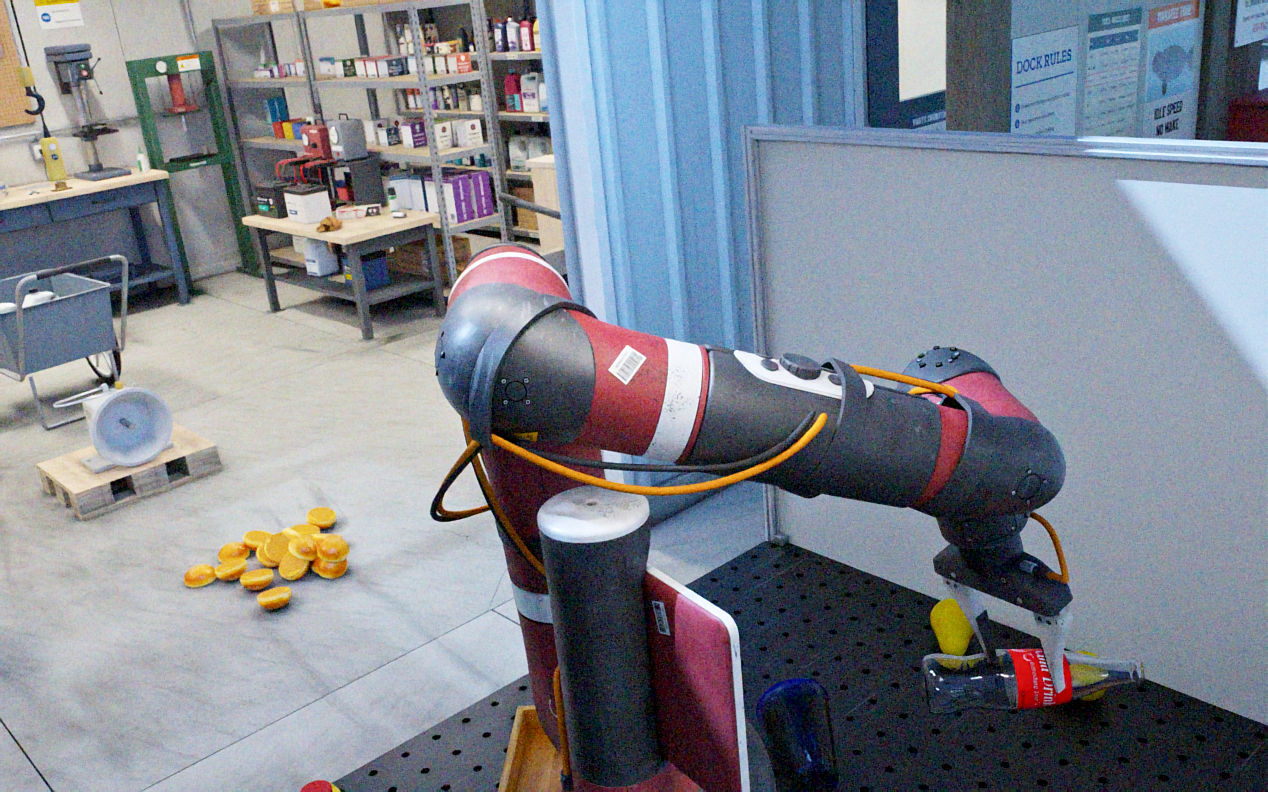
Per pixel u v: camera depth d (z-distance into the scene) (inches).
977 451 33.60
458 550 161.51
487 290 32.52
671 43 148.59
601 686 33.42
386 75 278.83
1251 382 54.04
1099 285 58.27
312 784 56.93
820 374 33.45
